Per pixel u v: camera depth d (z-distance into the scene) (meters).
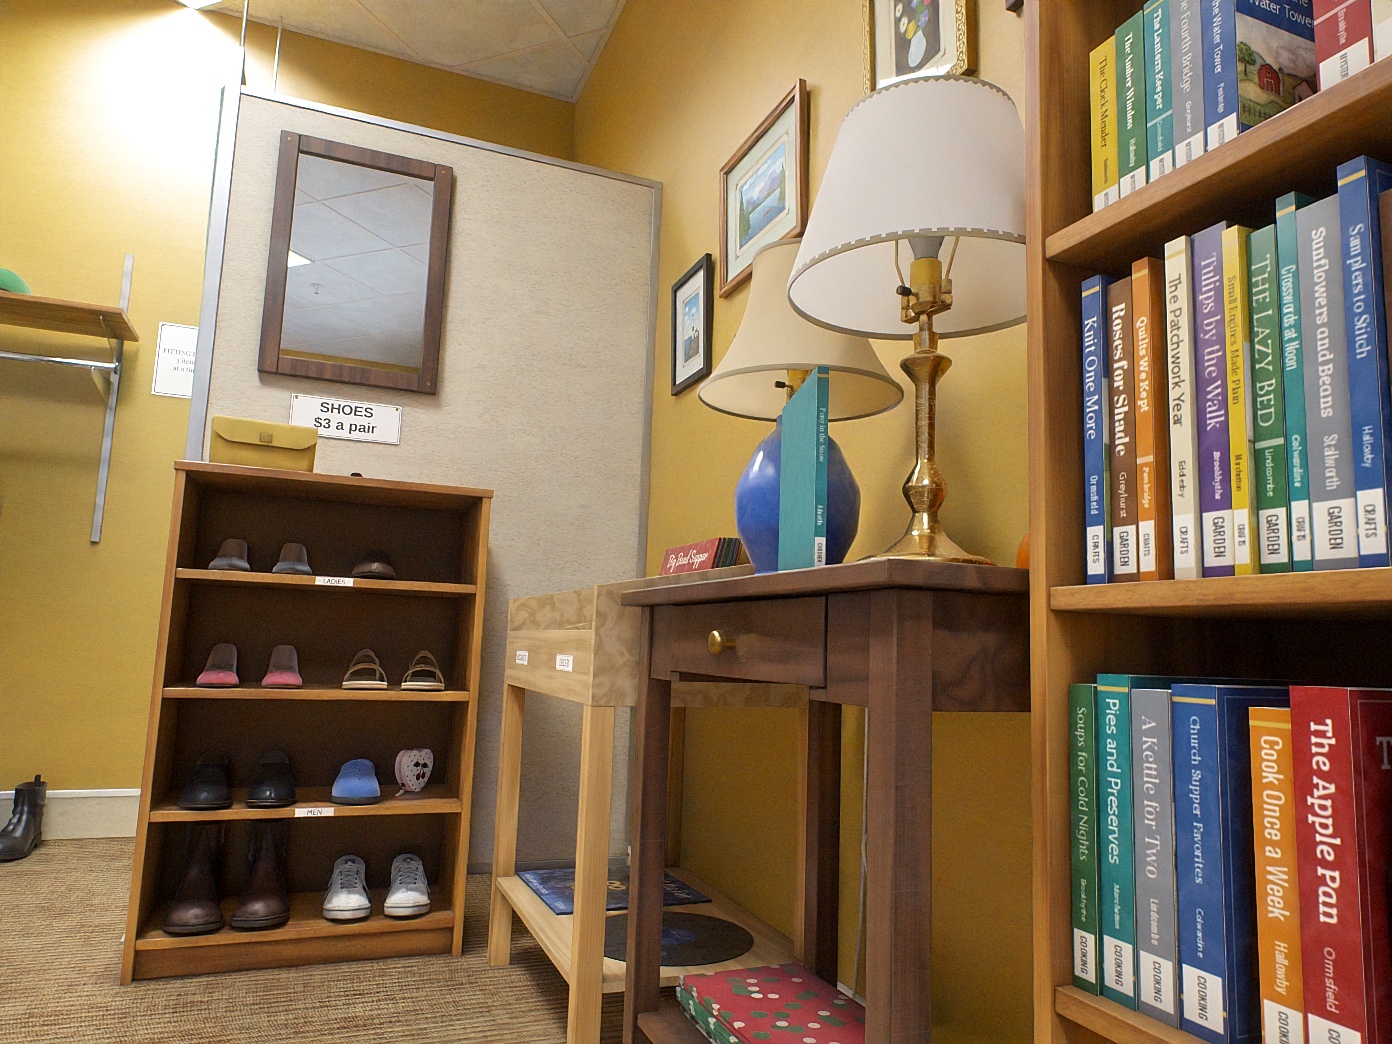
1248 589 0.601
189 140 3.337
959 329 1.153
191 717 2.127
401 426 2.380
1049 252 0.796
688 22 2.631
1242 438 0.630
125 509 3.140
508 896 1.856
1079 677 0.766
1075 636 0.769
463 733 2.117
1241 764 0.648
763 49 2.121
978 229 0.873
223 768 2.014
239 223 2.285
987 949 1.204
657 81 2.861
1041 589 0.767
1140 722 0.698
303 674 2.224
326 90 3.537
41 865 2.636
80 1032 1.570
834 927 1.433
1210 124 0.680
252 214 2.299
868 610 0.841
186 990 1.768
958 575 0.791
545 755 2.429
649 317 2.669
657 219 2.711
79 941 2.018
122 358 3.184
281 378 2.284
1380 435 0.549
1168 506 0.707
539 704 2.437
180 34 3.363
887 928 0.765
